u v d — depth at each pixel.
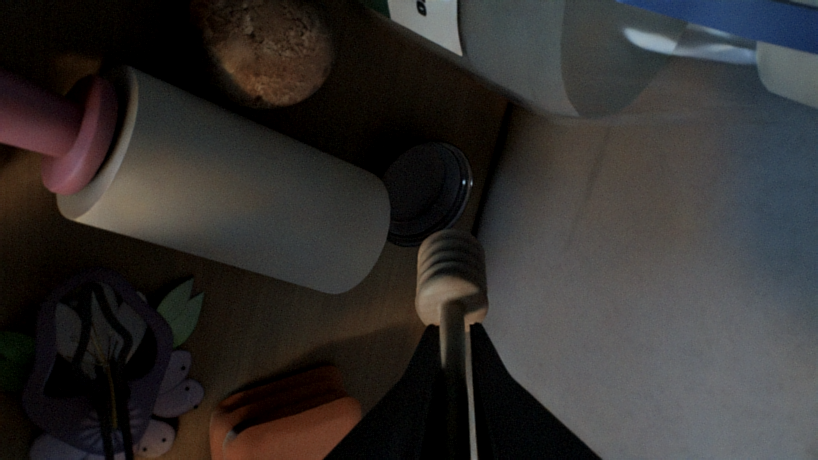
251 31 0.262
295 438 0.357
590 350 0.342
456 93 0.354
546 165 0.361
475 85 0.357
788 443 0.273
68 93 0.263
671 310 0.308
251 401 0.364
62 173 0.247
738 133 0.283
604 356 0.336
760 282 0.278
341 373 0.394
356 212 0.296
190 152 0.252
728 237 0.287
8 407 0.313
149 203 0.250
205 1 0.264
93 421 0.321
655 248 0.313
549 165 0.359
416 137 0.349
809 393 0.266
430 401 0.163
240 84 0.267
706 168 0.294
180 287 0.323
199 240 0.268
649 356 0.317
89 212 0.247
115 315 0.315
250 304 0.348
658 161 0.311
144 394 0.326
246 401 0.363
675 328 0.307
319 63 0.275
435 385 0.175
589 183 0.340
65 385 0.318
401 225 0.363
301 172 0.281
